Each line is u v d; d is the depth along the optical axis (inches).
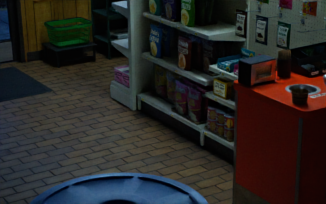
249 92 154.84
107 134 220.92
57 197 109.67
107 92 257.81
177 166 198.73
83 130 224.18
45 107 243.90
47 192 111.26
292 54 166.76
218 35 203.49
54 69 284.31
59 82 268.98
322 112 143.57
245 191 164.55
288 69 161.16
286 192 152.12
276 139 151.45
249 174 162.03
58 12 295.53
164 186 112.73
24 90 259.73
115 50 309.30
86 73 279.10
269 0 197.84
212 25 212.56
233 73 197.23
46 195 110.34
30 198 182.08
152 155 205.83
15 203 179.72
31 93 257.03
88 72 280.28
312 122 144.10
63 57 299.93
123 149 210.05
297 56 167.79
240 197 166.71
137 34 233.95
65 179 191.93
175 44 243.13
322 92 151.96
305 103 145.38
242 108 159.42
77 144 213.90
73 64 290.46
